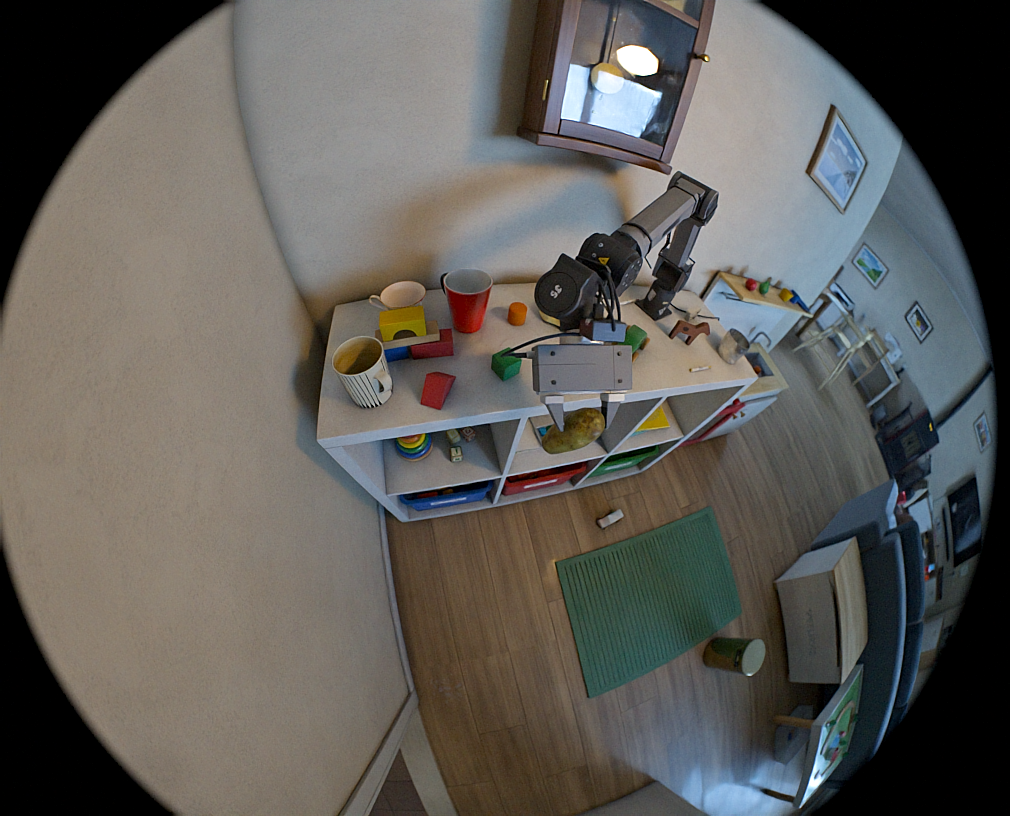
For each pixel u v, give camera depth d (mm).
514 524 1172
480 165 436
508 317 622
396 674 725
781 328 1117
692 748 625
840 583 615
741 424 1340
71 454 65
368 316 618
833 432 1633
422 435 816
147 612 106
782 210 495
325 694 336
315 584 469
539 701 821
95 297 78
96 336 90
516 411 528
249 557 302
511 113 344
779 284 813
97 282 76
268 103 196
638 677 857
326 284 589
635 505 1241
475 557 1096
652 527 1193
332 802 152
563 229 599
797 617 807
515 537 1146
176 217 161
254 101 177
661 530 1180
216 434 286
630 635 952
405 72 238
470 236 581
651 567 1097
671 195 323
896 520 739
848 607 544
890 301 1311
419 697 801
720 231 607
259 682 211
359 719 392
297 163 328
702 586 1048
